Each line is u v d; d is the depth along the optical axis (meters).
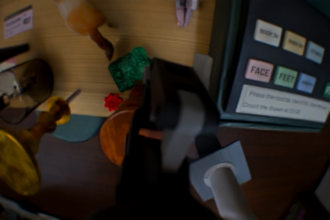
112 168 1.447
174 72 0.113
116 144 0.249
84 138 0.734
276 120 0.352
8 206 1.549
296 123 0.360
